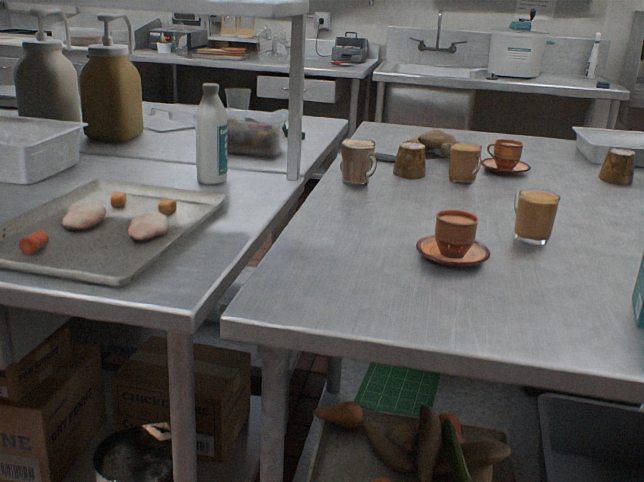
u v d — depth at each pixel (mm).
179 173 1617
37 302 1007
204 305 999
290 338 935
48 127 1654
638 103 3786
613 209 1516
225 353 1727
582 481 1573
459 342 911
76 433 1583
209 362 1683
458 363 893
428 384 1926
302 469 1569
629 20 3958
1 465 1490
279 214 1417
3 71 4092
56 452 1494
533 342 922
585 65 4036
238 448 1671
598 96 3455
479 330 946
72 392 1541
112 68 1810
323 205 1440
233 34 4378
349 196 1510
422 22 4208
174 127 2061
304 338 930
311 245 1219
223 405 1566
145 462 1476
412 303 1016
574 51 4019
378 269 1131
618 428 1615
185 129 2079
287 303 996
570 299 1058
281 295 1020
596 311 1022
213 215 1345
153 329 2131
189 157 1763
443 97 3713
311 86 3737
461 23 4162
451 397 1875
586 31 4029
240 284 2475
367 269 1129
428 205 1477
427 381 1941
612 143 2098
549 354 893
